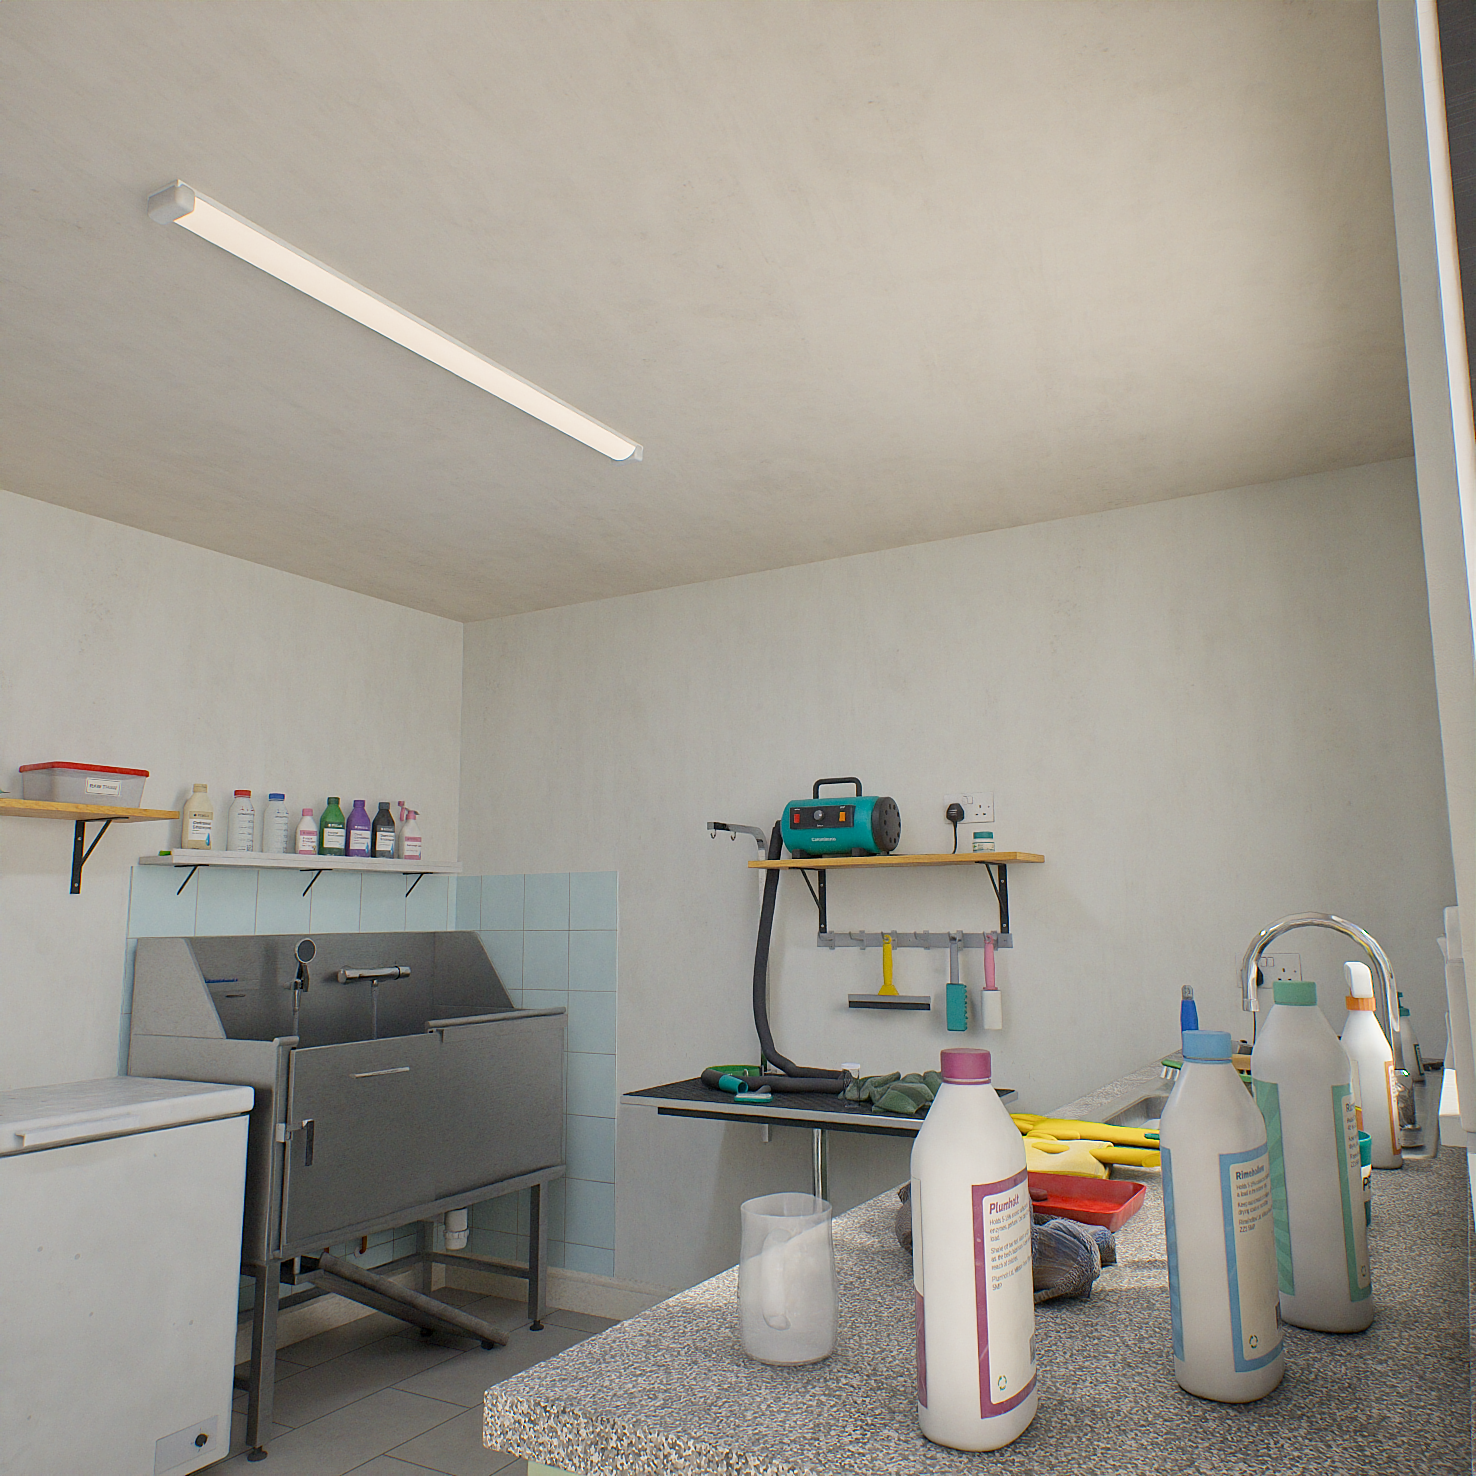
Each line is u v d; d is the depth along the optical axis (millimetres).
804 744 3713
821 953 3596
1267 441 2852
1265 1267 857
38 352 2364
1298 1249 979
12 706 3078
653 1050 3856
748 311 2214
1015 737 3373
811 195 1863
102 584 3310
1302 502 3068
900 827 3462
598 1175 3897
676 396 2570
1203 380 2522
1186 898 3092
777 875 3579
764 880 3686
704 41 1538
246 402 2589
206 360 2397
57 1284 2477
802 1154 3549
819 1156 3152
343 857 3751
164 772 3420
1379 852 2885
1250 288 2156
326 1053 3028
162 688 3436
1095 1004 3175
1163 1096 2217
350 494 3147
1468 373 560
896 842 3426
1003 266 2071
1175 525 3221
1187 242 2007
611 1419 806
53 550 3202
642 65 1580
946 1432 756
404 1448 2893
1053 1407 821
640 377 2479
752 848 3762
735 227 1947
